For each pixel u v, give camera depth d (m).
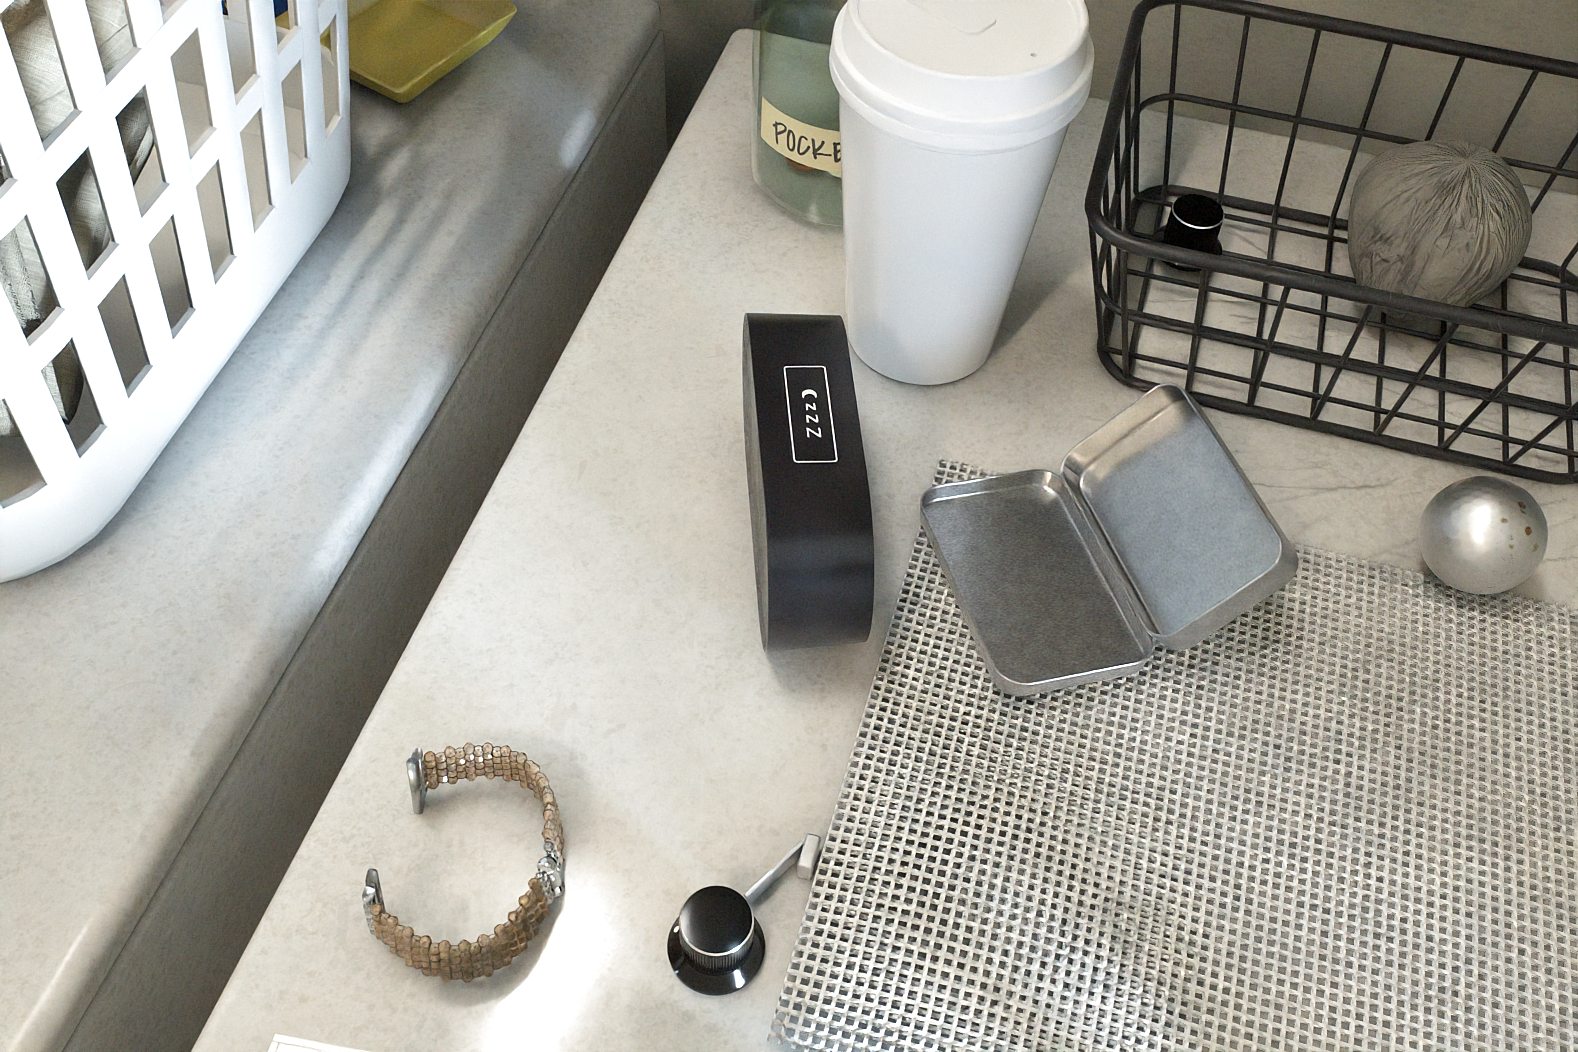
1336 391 0.631
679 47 1.023
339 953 0.469
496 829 0.496
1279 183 0.688
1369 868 0.498
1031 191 0.547
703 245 0.673
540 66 0.749
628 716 0.524
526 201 0.688
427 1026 0.456
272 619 0.544
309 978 0.464
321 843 0.491
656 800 0.505
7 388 0.470
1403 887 0.495
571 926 0.477
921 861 0.484
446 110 0.725
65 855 0.486
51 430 0.499
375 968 0.466
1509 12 0.850
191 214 0.540
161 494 0.577
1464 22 0.861
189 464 0.586
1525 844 0.504
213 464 0.587
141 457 0.564
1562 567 0.578
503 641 0.541
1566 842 0.507
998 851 0.497
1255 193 0.708
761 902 0.484
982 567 0.562
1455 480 0.603
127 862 0.486
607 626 0.547
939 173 0.527
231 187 0.563
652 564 0.564
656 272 0.661
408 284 0.652
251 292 0.609
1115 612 0.551
